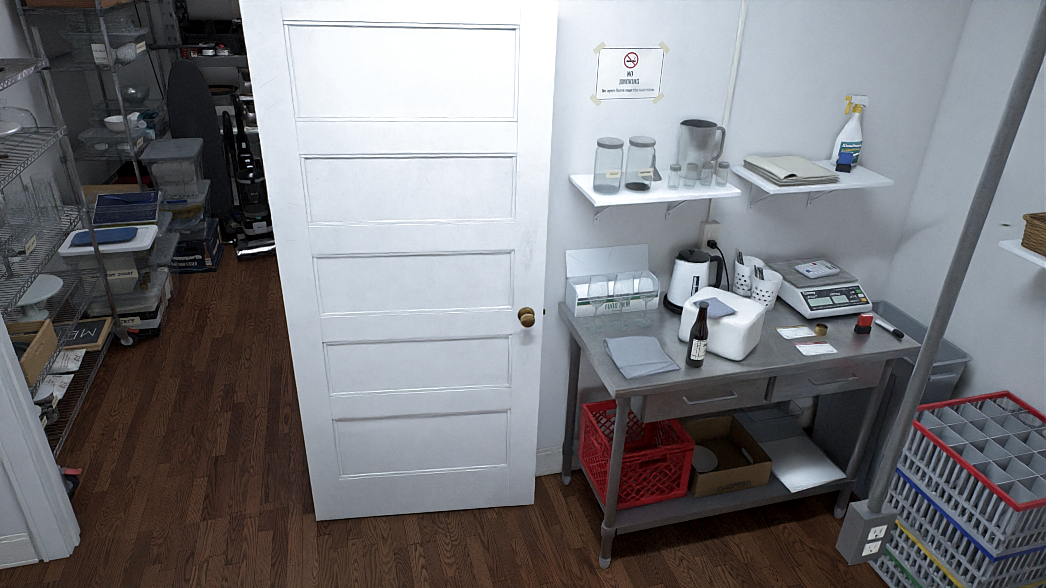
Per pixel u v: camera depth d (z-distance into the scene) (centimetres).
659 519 263.0
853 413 302.9
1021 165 251.2
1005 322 263.5
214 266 480.0
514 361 260.9
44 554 260.7
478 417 272.2
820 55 256.6
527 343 258.0
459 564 268.0
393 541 276.9
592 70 235.5
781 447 299.5
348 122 212.0
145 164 507.3
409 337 249.9
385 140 216.1
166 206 454.5
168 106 470.3
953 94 275.5
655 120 250.3
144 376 370.1
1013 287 258.9
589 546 278.0
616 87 240.4
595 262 268.3
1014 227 256.2
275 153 213.3
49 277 327.4
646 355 236.8
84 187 460.0
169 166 440.6
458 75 211.1
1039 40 87.2
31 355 278.2
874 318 269.0
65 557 264.4
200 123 479.2
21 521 253.9
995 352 268.8
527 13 204.5
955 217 280.2
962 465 226.4
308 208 223.2
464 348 256.6
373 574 262.5
